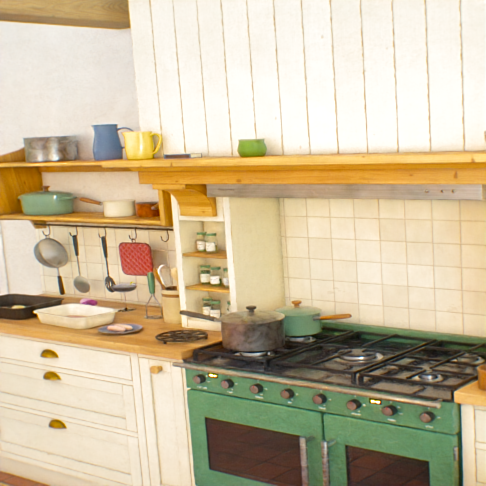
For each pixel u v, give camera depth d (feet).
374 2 9.220
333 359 10.606
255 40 10.163
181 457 11.446
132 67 13.301
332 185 10.005
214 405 10.762
